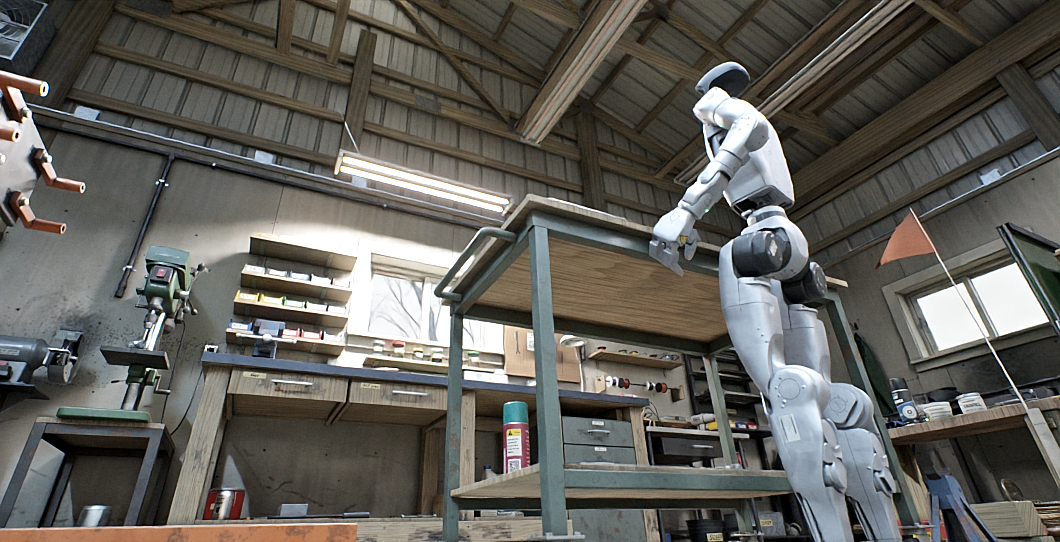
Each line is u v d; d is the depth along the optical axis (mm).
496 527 2427
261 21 4282
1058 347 3466
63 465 2359
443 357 3455
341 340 3018
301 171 3596
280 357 3001
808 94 4773
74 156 2983
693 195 1145
